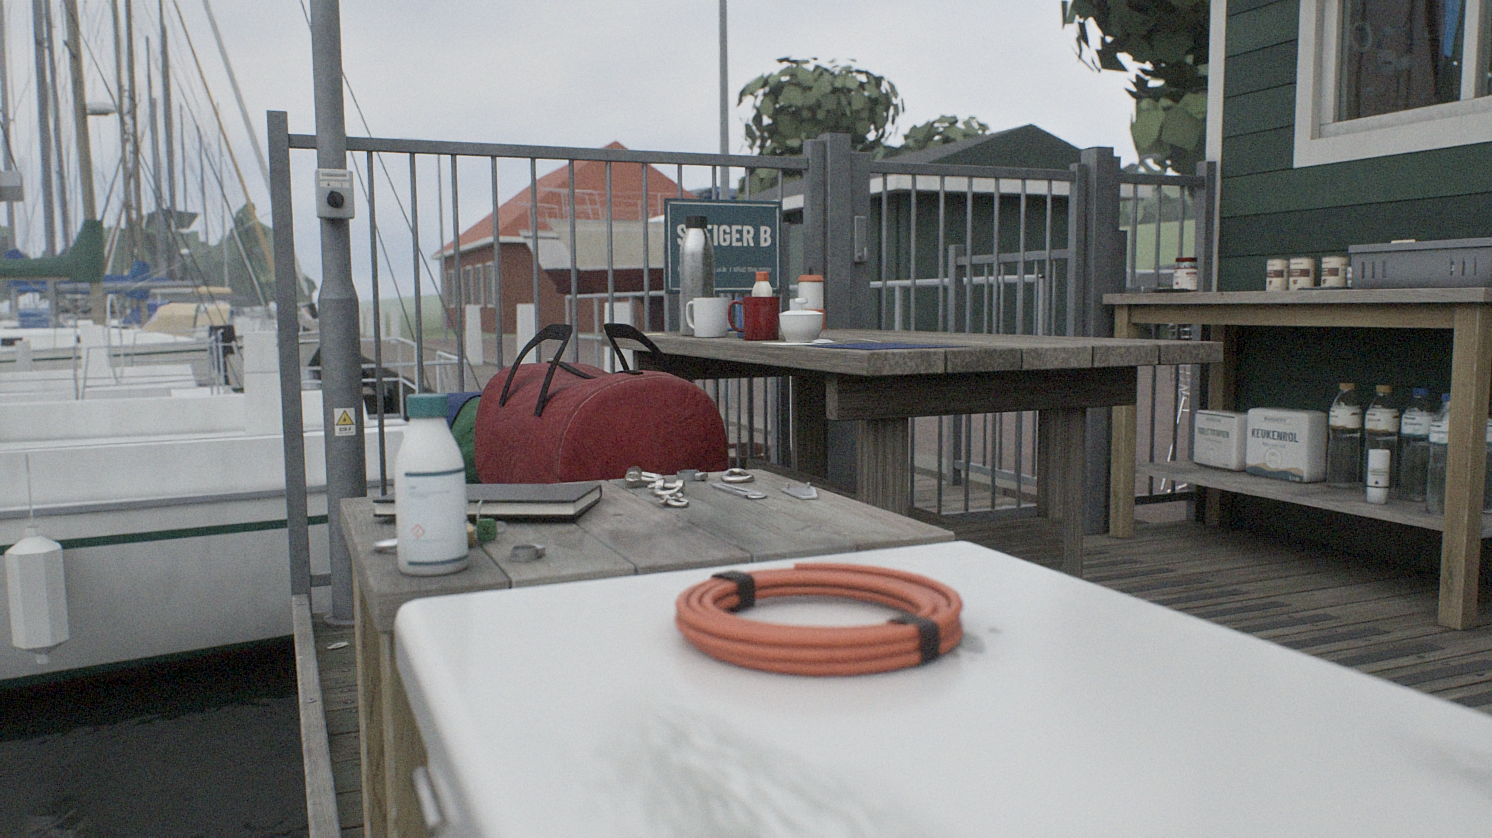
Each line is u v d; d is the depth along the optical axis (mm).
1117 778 531
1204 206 4078
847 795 515
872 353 1770
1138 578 3342
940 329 3711
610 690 659
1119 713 615
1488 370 2737
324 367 2863
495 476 1991
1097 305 3894
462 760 578
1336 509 3162
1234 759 552
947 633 716
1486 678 2436
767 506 1260
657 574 942
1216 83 4056
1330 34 3658
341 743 2133
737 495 1326
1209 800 507
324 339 2852
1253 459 3650
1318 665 692
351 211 2802
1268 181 3872
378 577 940
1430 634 2769
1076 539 2241
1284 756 555
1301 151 3738
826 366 1898
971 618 802
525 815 499
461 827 568
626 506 1262
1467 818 487
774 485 1398
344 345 2855
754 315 2345
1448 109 3308
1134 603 838
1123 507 3886
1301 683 660
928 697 642
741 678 678
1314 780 527
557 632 777
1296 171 3766
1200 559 3590
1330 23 3656
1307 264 3618
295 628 2641
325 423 2883
